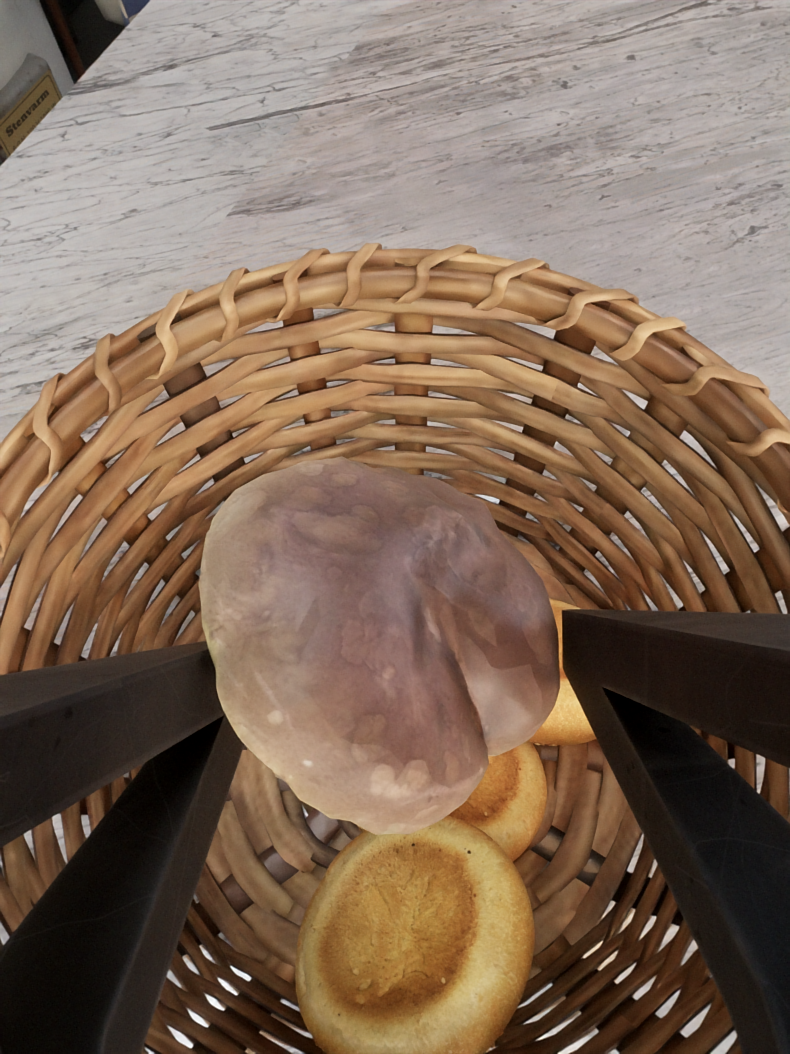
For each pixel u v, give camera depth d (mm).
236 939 320
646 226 451
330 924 253
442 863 254
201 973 283
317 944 250
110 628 297
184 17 512
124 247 449
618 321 237
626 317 242
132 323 432
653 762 100
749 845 88
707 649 79
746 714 72
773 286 437
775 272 440
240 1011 269
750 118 478
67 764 71
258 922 326
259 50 501
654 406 258
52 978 81
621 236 449
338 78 492
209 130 479
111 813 99
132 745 84
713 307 432
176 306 239
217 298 245
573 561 357
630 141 473
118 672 87
